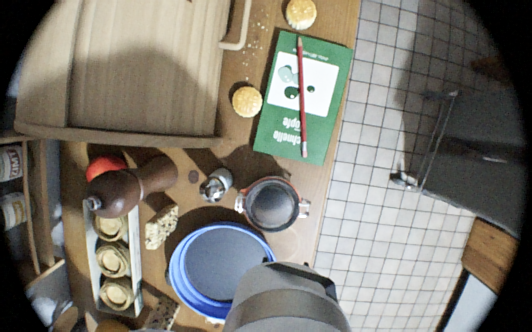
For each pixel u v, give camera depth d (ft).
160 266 1.332
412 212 4.203
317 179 1.231
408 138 3.965
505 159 2.994
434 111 3.873
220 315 1.293
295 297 0.380
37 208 0.951
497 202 2.134
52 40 0.583
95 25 0.621
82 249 1.324
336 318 0.361
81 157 1.223
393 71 3.769
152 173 1.016
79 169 1.235
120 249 1.230
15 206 0.820
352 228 4.265
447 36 3.632
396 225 4.254
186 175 1.234
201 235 1.282
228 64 1.134
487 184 2.332
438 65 3.731
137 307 1.283
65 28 0.579
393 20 3.616
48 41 0.584
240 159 1.216
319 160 1.160
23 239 0.984
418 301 4.558
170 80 0.780
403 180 3.847
